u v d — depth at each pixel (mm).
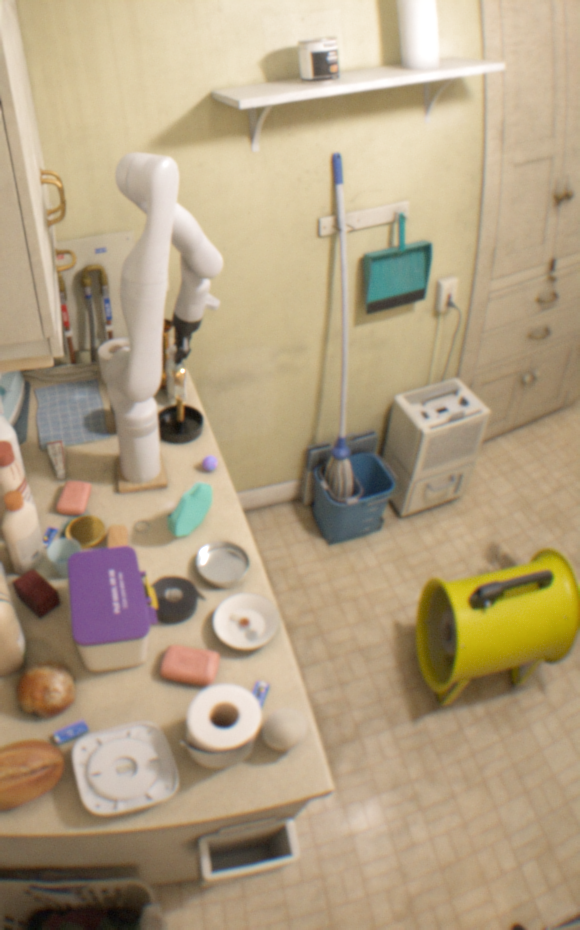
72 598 767
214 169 1564
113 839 449
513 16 1337
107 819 454
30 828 456
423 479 1510
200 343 1710
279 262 1622
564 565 829
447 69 1220
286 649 661
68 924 514
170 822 428
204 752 498
